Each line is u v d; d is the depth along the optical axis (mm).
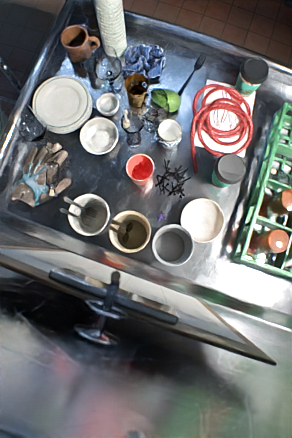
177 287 771
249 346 231
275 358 320
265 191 1034
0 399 90
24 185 1008
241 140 1050
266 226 997
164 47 1083
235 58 1038
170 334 271
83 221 977
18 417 85
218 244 1020
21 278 273
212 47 1022
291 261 929
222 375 199
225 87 1044
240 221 1026
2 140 979
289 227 964
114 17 886
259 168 1031
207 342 204
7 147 990
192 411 131
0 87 1979
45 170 1017
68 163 1047
